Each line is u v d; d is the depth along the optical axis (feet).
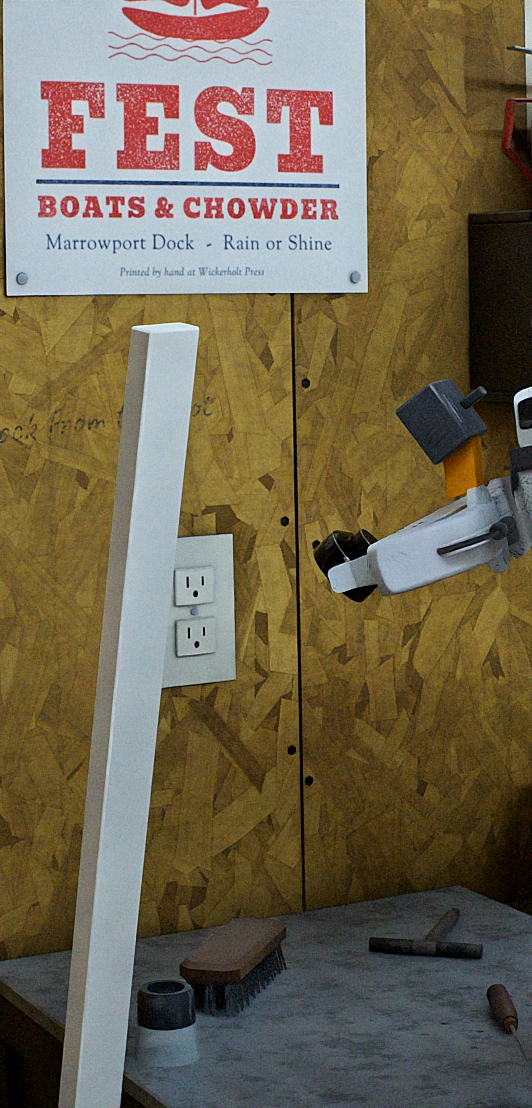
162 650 3.209
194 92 5.486
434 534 4.726
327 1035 4.874
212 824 5.722
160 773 5.638
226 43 5.513
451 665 6.016
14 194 5.294
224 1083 4.587
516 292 5.718
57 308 5.383
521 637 6.114
